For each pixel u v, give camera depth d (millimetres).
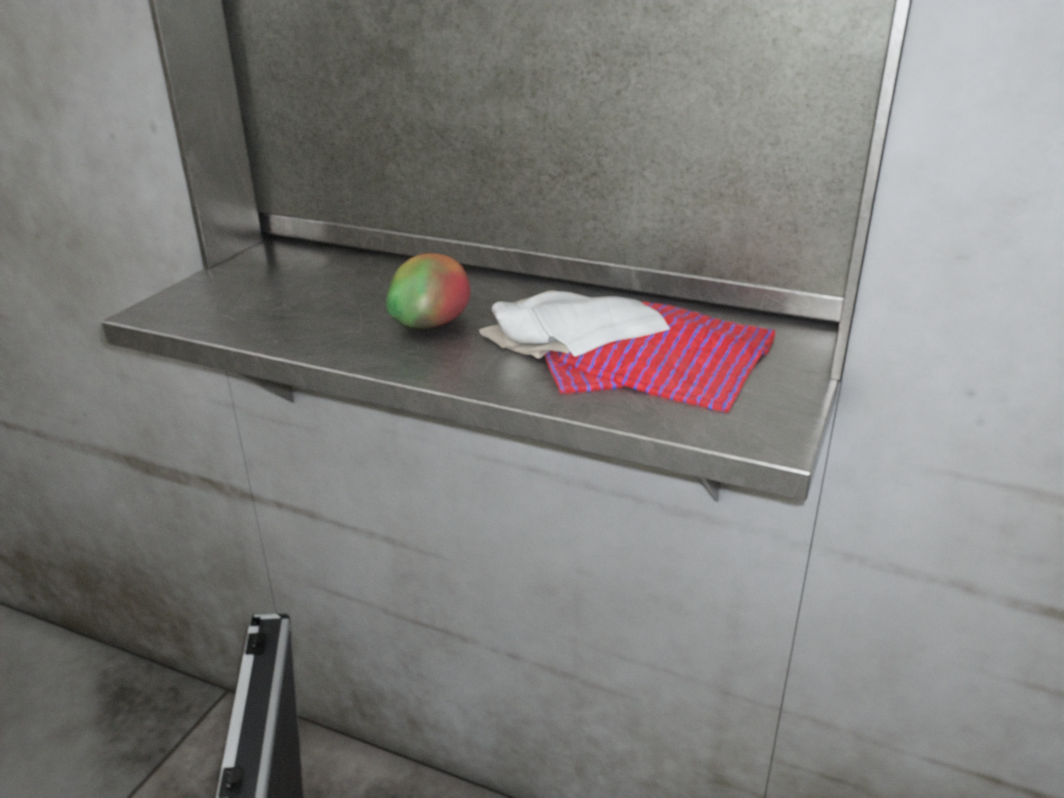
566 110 1138
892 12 946
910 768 1238
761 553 1169
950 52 823
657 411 959
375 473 1390
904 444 1019
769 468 872
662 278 1188
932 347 955
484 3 1116
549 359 1049
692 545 1208
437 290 1084
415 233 1318
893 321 959
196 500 1609
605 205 1177
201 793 1660
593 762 1506
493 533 1348
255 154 1367
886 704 1203
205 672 1878
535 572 1351
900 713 1200
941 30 818
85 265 1433
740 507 1149
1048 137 823
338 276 1291
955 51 821
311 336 1125
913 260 922
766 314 1164
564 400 981
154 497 1656
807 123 1031
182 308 1203
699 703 1342
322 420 1382
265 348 1098
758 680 1274
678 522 1200
